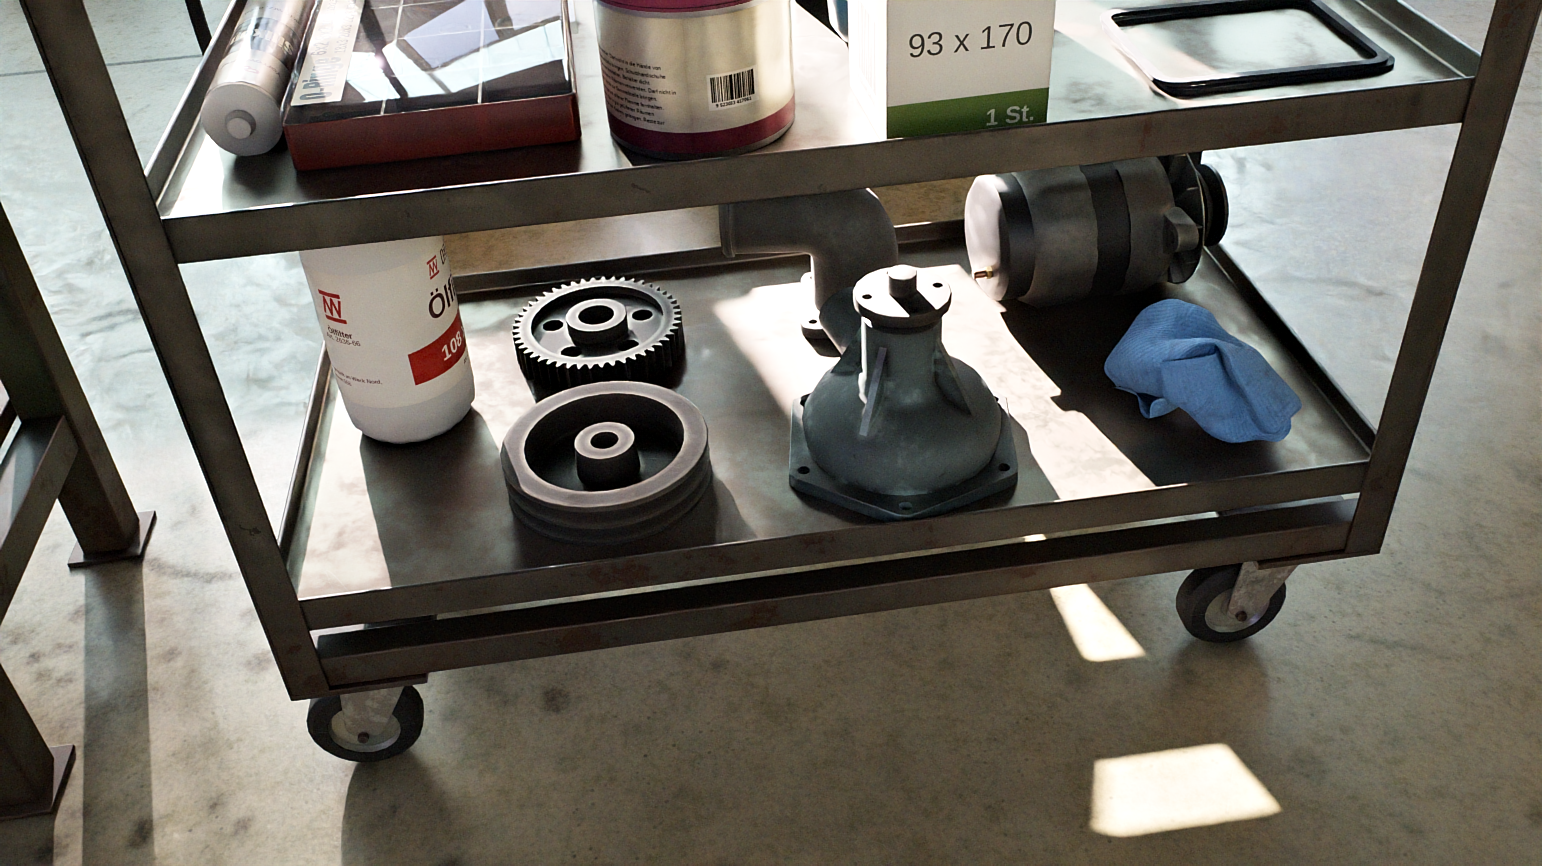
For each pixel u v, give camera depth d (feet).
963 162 2.674
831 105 2.913
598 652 3.918
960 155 2.664
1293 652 3.782
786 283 4.233
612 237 5.877
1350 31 3.040
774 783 3.515
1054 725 3.620
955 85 2.663
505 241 5.898
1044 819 3.385
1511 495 4.255
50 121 7.199
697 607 3.300
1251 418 3.442
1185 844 3.306
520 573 3.152
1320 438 3.488
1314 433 3.505
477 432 3.694
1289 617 3.889
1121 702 3.671
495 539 3.338
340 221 2.568
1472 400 4.652
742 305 4.144
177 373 2.701
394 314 3.388
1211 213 3.974
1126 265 3.854
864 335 3.312
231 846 3.445
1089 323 3.967
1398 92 2.713
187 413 2.759
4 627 4.127
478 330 4.107
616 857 3.360
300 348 5.295
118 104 2.370
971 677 3.769
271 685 3.880
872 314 3.205
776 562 3.240
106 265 5.909
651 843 3.387
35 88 7.580
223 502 2.903
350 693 3.291
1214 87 2.863
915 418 3.318
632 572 3.196
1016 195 3.811
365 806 3.523
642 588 4.121
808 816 3.428
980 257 4.001
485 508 3.435
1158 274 3.908
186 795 3.581
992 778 3.492
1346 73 2.897
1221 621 3.771
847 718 3.675
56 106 7.358
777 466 3.510
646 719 3.708
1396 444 3.271
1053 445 3.521
